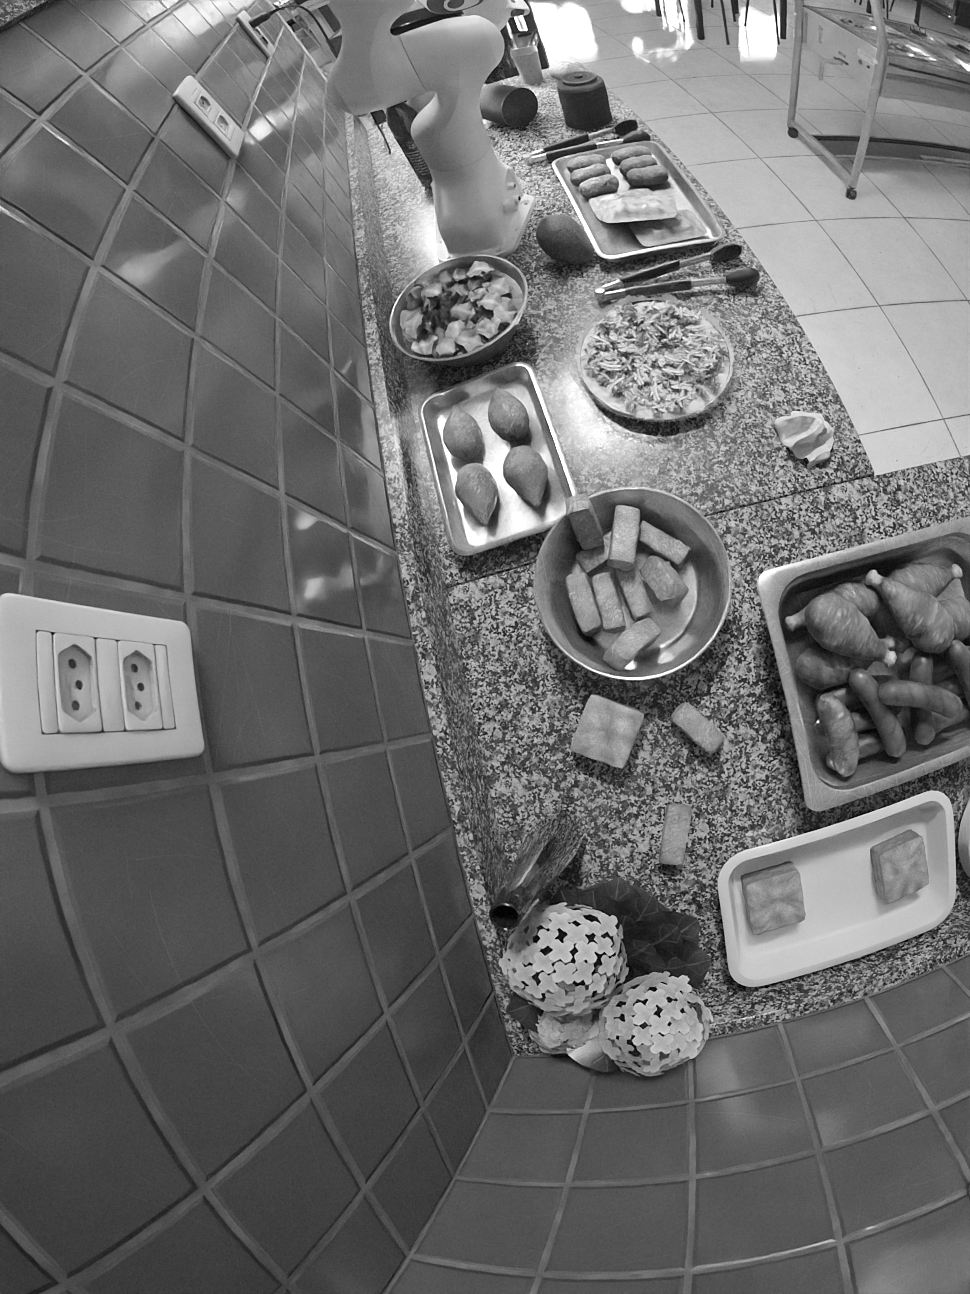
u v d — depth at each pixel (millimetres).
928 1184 110
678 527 564
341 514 476
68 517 191
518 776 610
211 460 306
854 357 1372
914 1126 175
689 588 576
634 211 593
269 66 433
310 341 479
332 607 423
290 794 310
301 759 332
